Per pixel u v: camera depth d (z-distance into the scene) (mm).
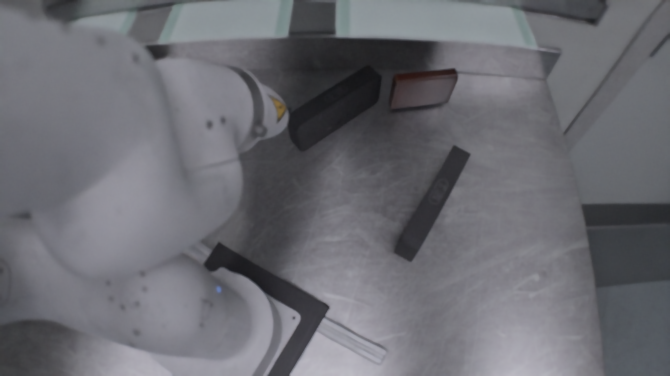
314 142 624
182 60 244
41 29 107
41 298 228
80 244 144
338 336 476
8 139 89
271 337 402
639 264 1366
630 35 561
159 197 163
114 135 141
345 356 482
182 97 231
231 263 517
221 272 436
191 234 195
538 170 595
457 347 480
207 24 273
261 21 271
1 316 208
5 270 207
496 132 630
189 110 234
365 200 582
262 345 398
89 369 471
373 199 583
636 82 668
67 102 112
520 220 558
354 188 592
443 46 635
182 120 232
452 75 585
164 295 226
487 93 669
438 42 627
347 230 562
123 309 218
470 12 271
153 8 292
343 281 529
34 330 494
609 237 1433
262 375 441
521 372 457
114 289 223
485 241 546
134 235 155
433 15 269
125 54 154
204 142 244
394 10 272
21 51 93
